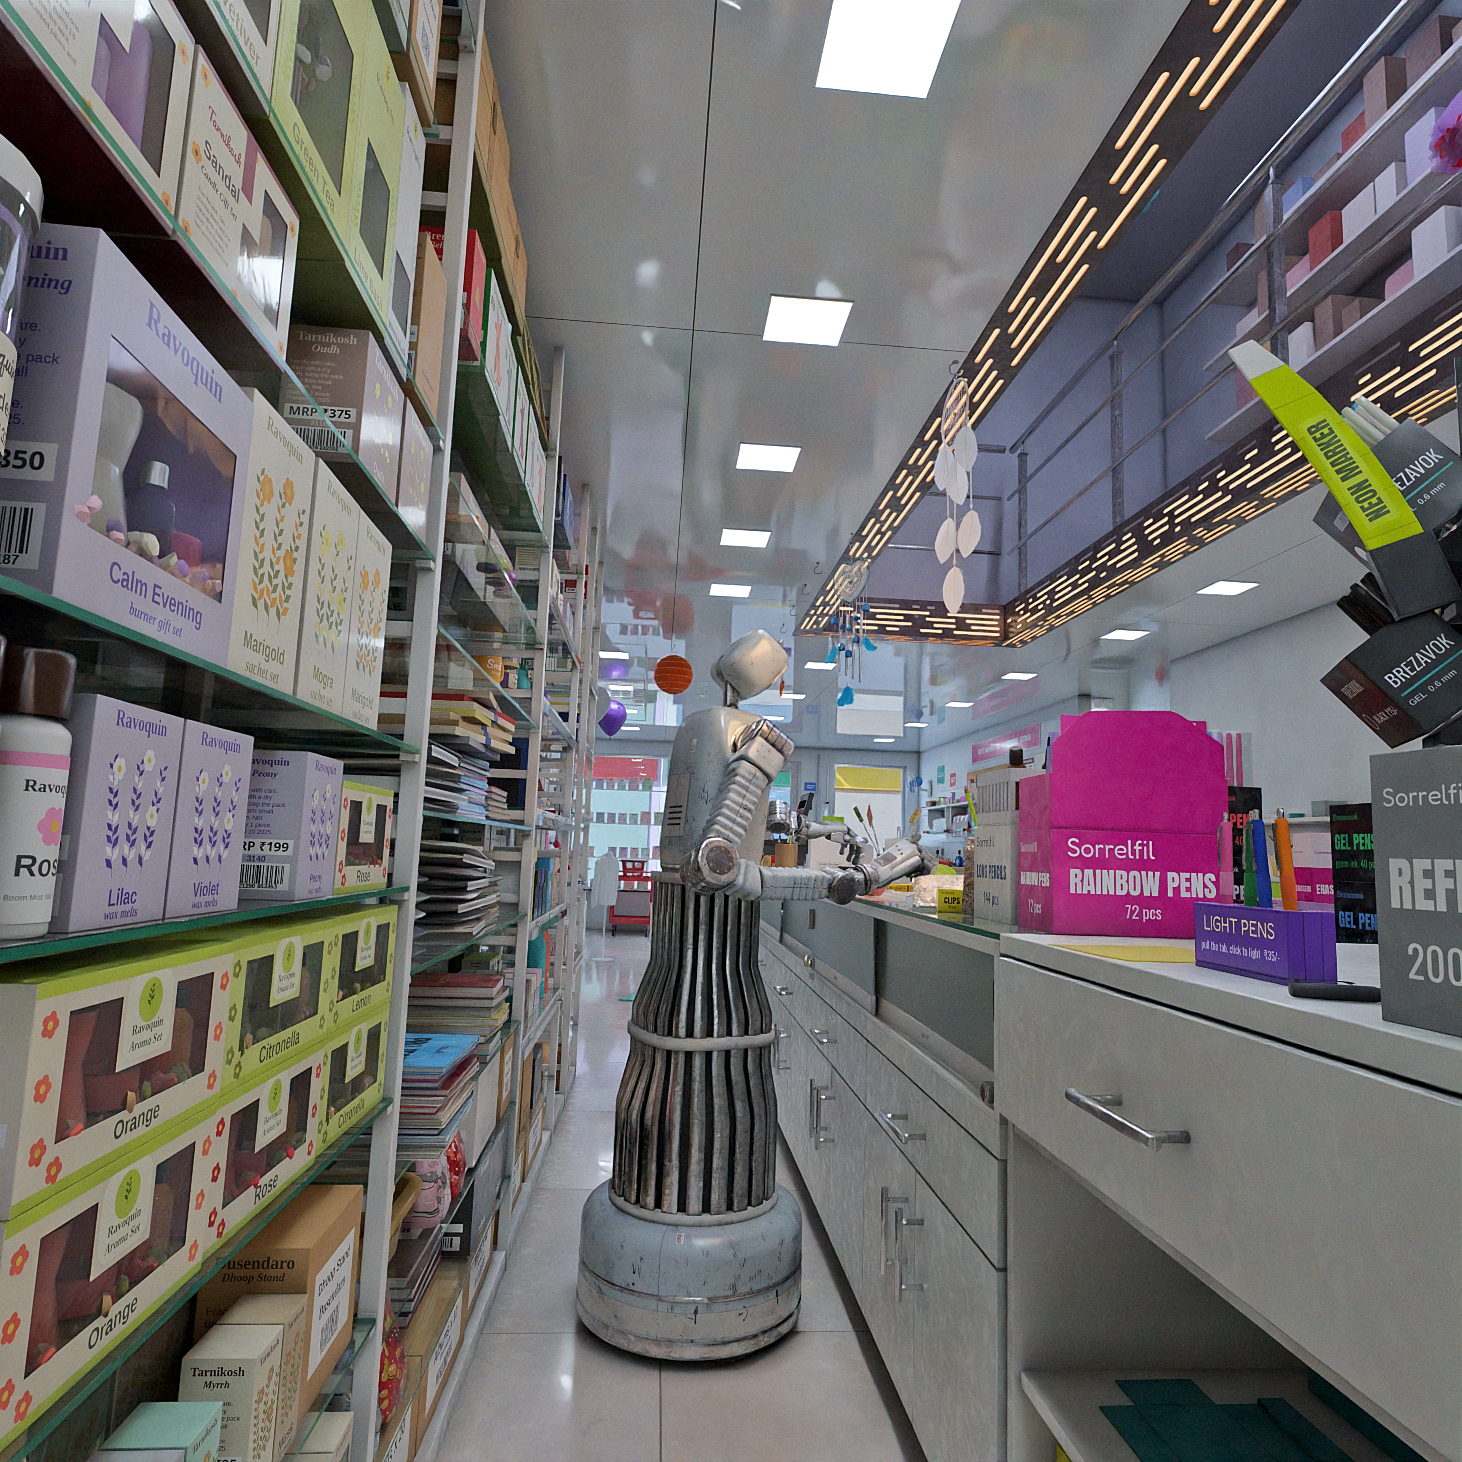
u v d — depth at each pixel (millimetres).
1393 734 968
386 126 962
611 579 4518
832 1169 2183
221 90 624
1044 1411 1047
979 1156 1233
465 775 1670
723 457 3069
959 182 1783
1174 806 1240
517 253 1749
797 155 1728
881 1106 1757
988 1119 1204
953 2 1405
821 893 1866
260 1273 888
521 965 2226
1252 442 3219
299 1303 867
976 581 5826
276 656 752
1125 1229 1146
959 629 5469
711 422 2821
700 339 2364
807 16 1440
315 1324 918
